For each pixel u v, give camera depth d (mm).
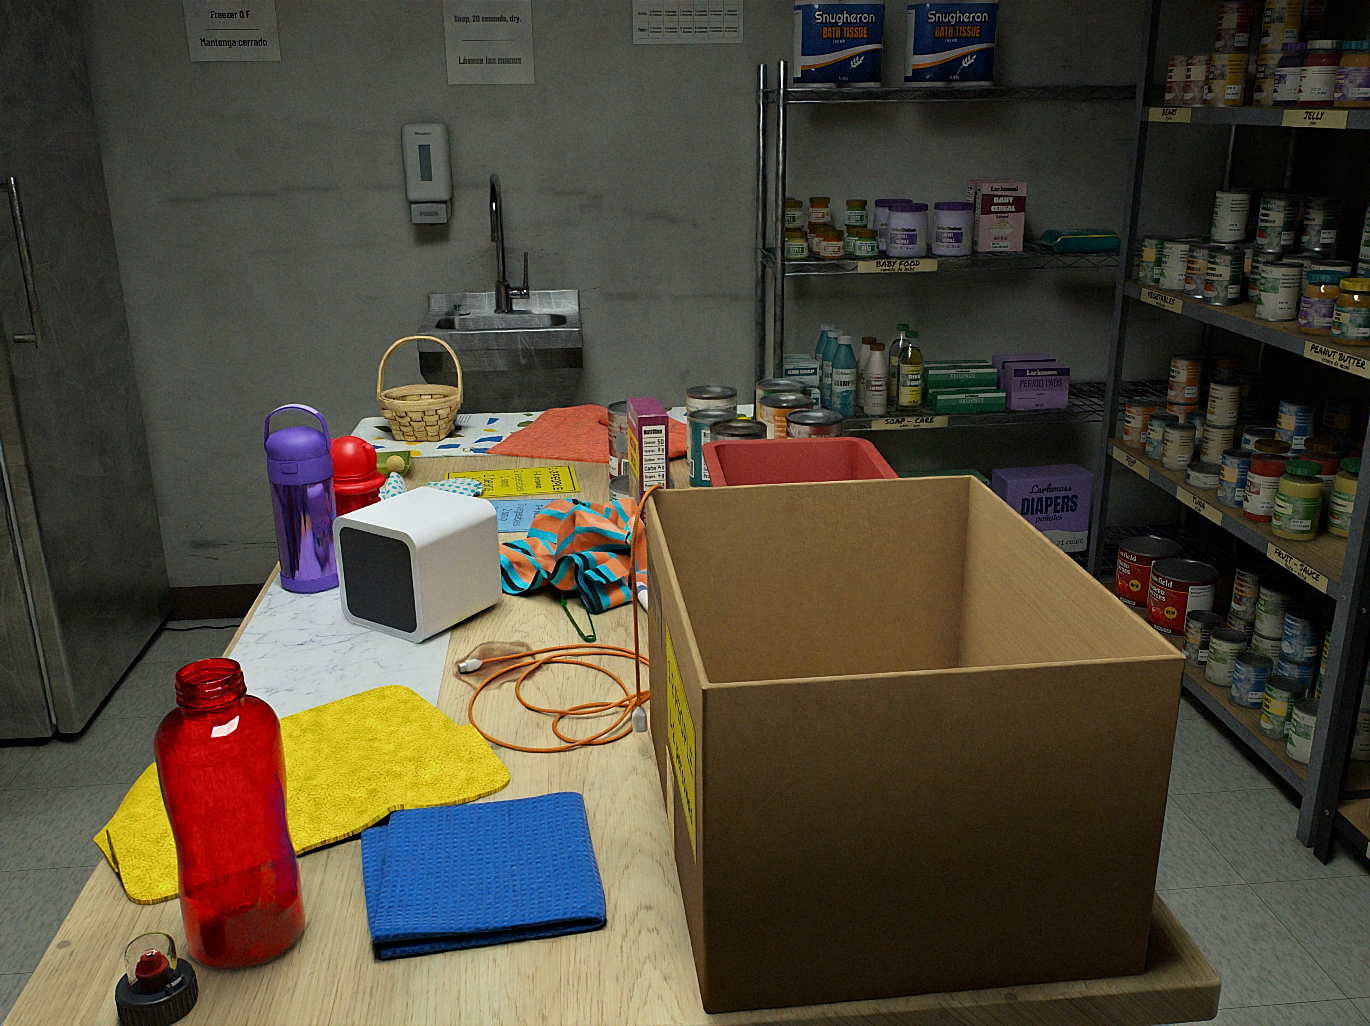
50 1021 741
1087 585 815
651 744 1050
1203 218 3386
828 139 3219
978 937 745
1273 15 2601
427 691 1146
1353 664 2195
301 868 886
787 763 690
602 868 882
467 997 757
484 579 1300
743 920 721
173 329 3211
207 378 3260
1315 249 2664
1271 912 2178
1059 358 3475
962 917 739
